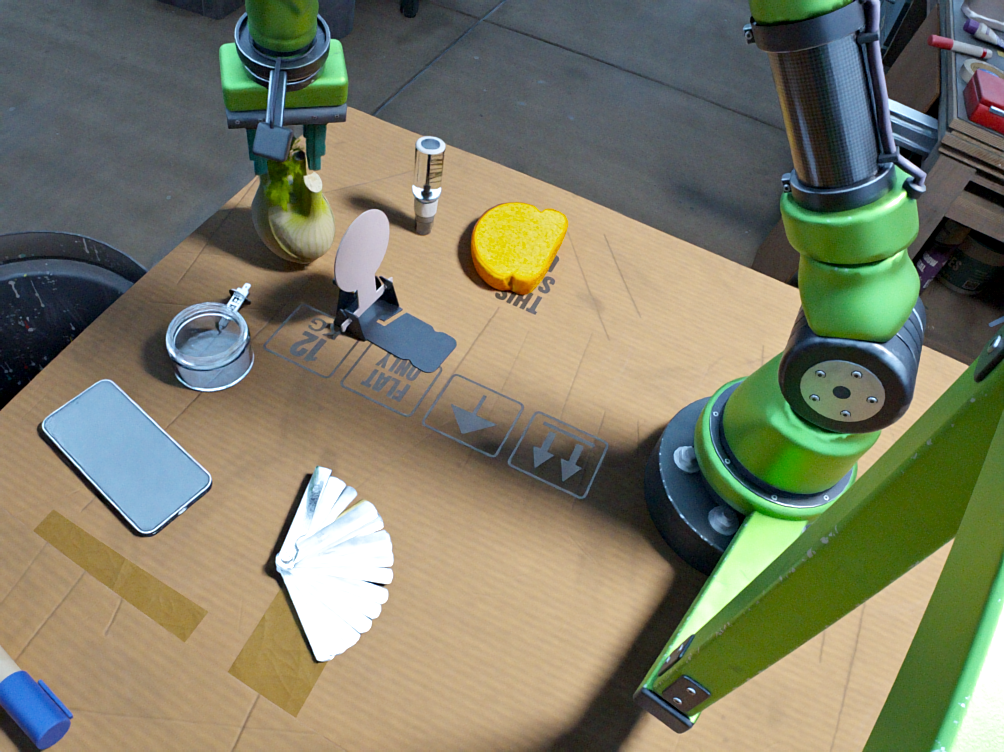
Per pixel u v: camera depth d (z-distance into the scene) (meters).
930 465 0.230
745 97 2.865
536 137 2.494
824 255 0.415
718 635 0.372
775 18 0.350
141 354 0.673
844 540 0.275
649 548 0.623
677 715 0.455
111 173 2.126
